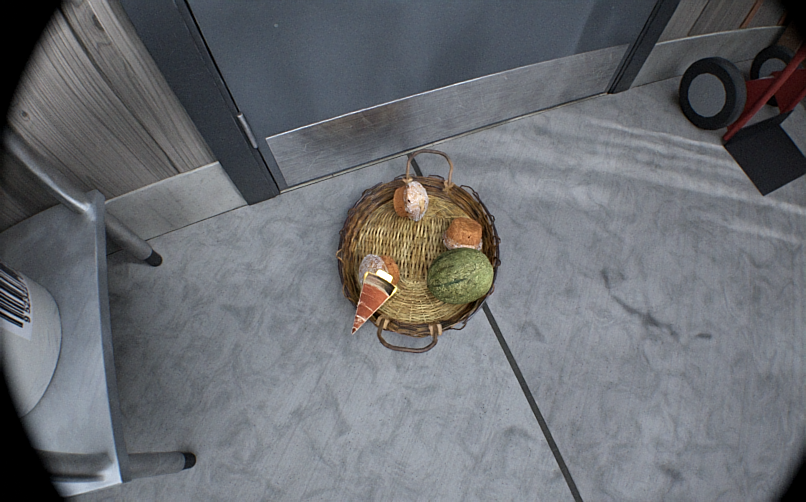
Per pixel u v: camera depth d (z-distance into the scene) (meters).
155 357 0.823
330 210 1.001
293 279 0.916
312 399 0.803
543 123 1.157
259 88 0.721
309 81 0.756
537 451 0.773
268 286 0.907
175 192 0.856
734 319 0.907
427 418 0.795
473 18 0.776
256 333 0.858
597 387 0.831
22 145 0.496
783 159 1.150
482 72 0.928
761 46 1.327
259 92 0.729
